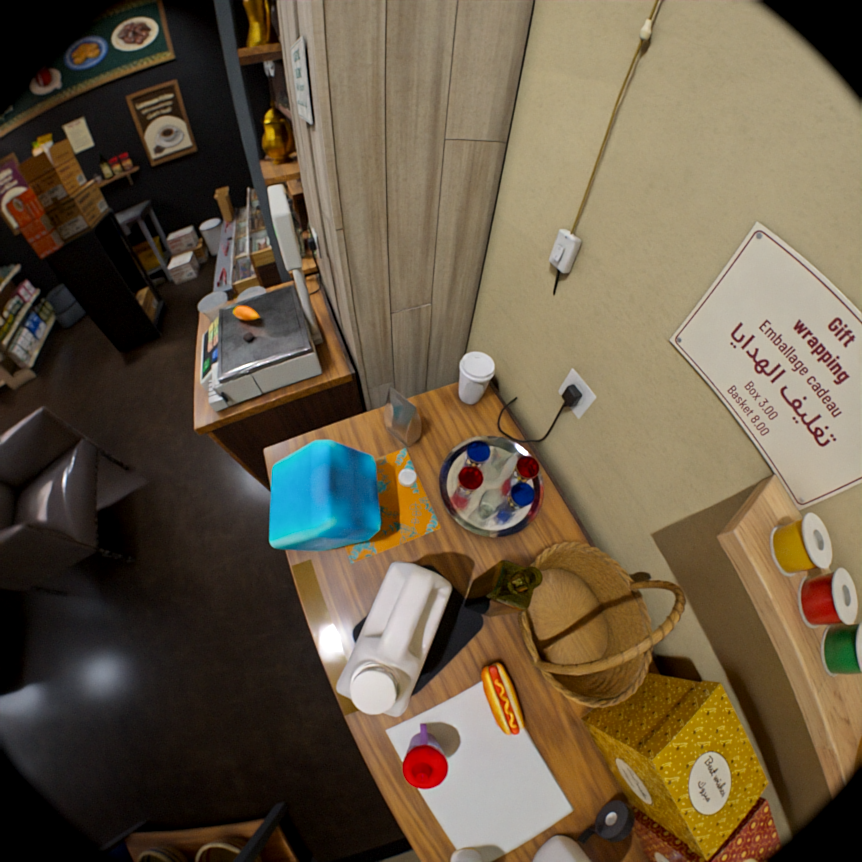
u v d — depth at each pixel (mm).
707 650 424
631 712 407
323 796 853
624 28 196
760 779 217
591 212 414
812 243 168
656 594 543
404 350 909
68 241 1165
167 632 1124
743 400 302
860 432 172
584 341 550
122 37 817
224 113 1831
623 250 395
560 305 572
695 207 269
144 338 2049
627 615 535
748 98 146
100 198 1285
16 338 1591
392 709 319
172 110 1554
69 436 1081
